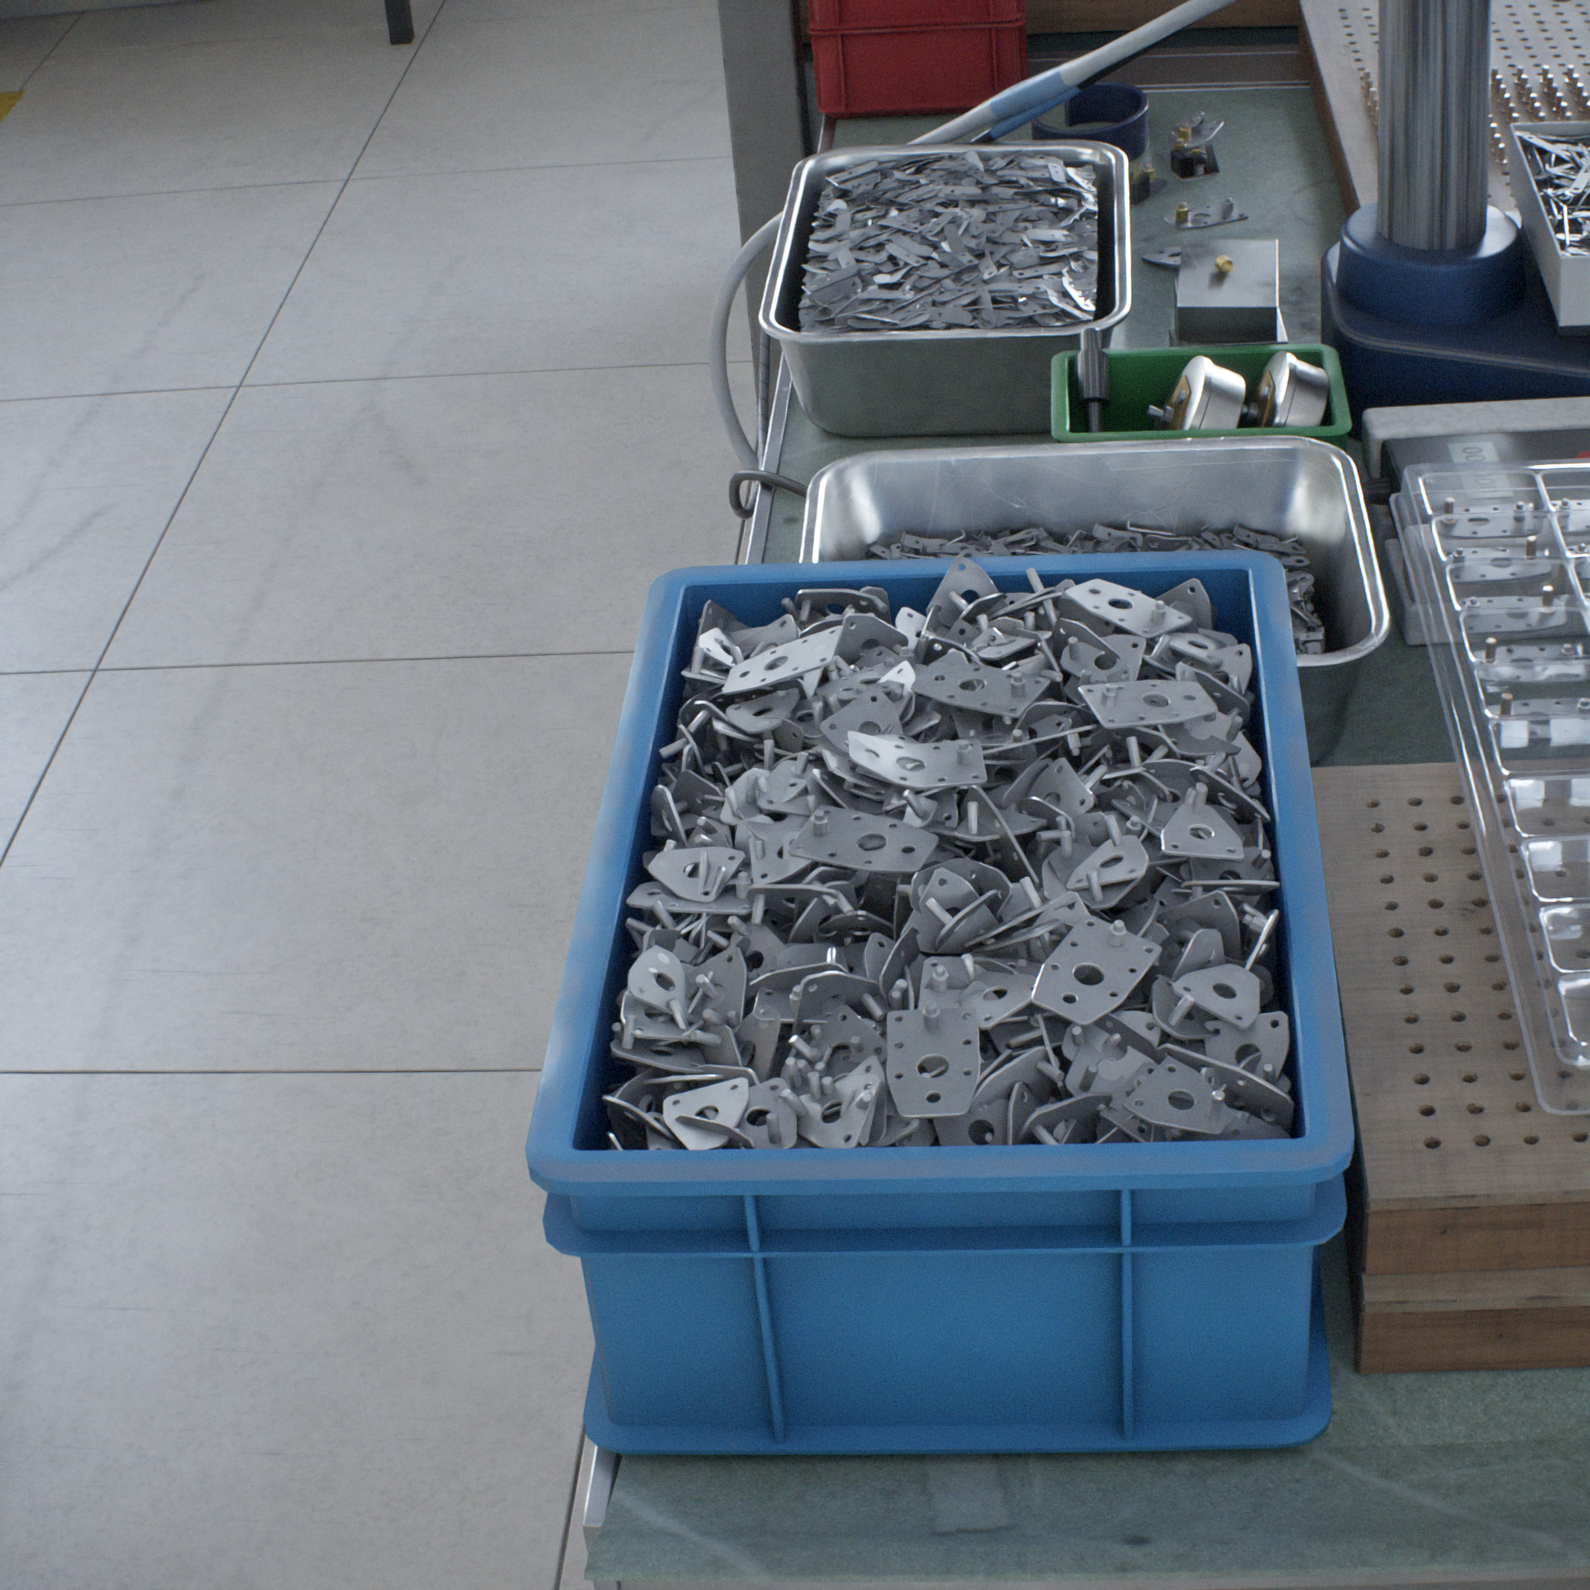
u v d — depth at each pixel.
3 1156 2.182
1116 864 0.896
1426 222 1.340
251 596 2.863
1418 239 1.346
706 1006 0.876
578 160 3.742
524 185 3.686
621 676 2.683
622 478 3.002
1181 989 0.847
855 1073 0.835
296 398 3.226
